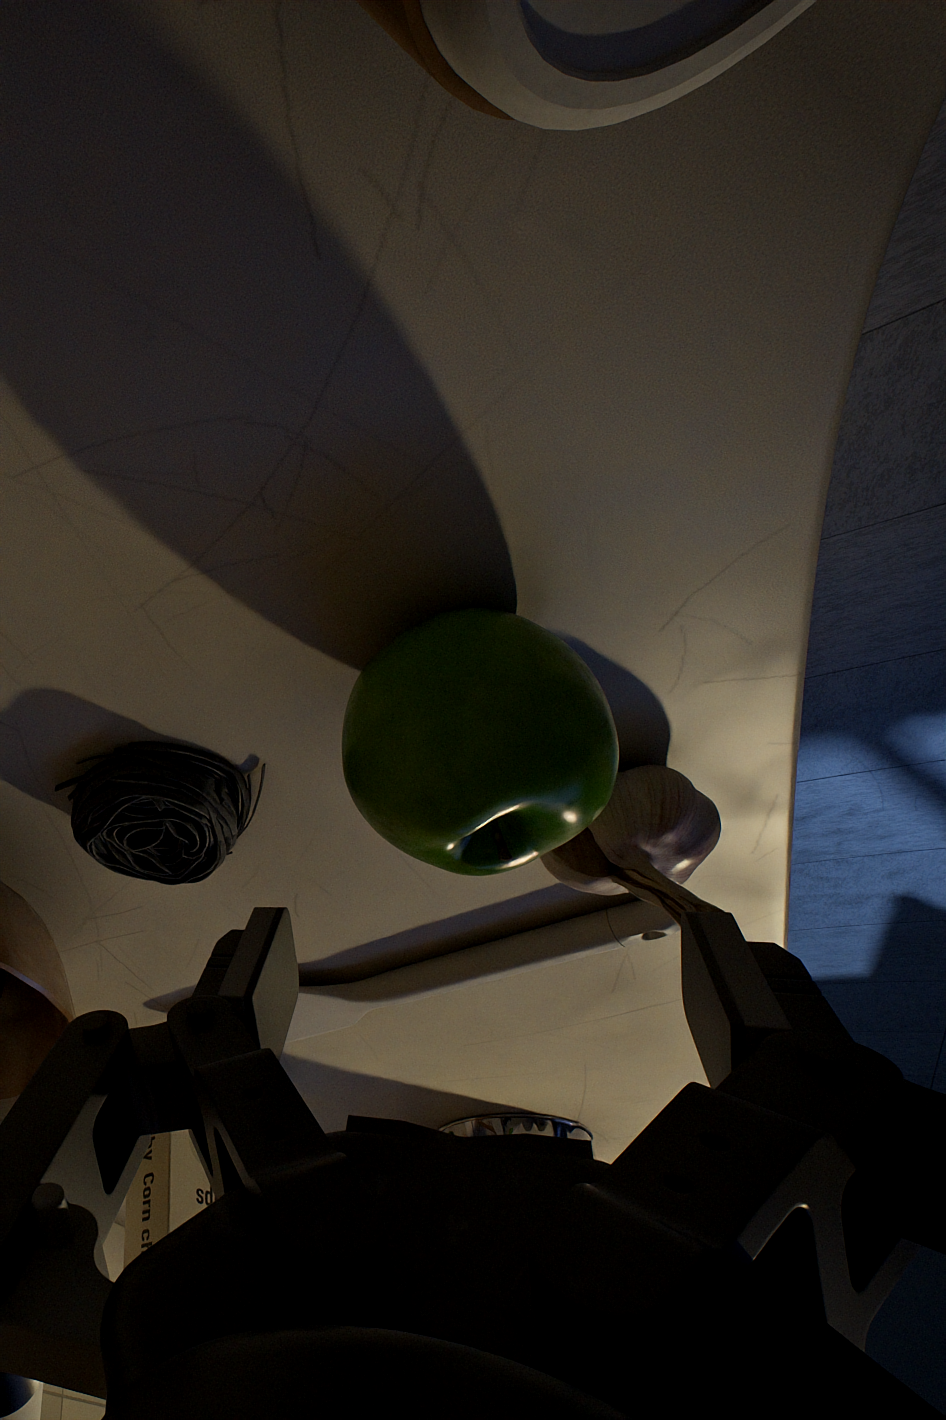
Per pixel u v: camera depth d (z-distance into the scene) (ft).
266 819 1.333
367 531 0.923
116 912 1.591
